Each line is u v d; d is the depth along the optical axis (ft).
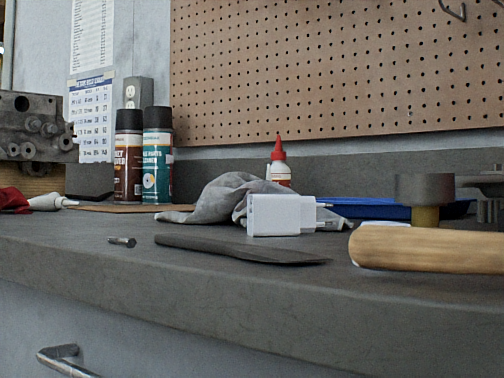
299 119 3.837
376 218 2.673
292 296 1.007
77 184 5.675
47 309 1.810
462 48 3.067
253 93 4.147
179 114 4.692
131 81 5.064
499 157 2.869
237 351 1.234
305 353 0.973
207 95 4.481
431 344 0.813
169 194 4.450
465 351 0.774
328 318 0.948
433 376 0.804
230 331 1.102
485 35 2.977
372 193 3.397
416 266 0.980
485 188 2.332
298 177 3.801
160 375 1.404
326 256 1.373
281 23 4.014
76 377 1.428
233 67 4.309
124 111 4.671
